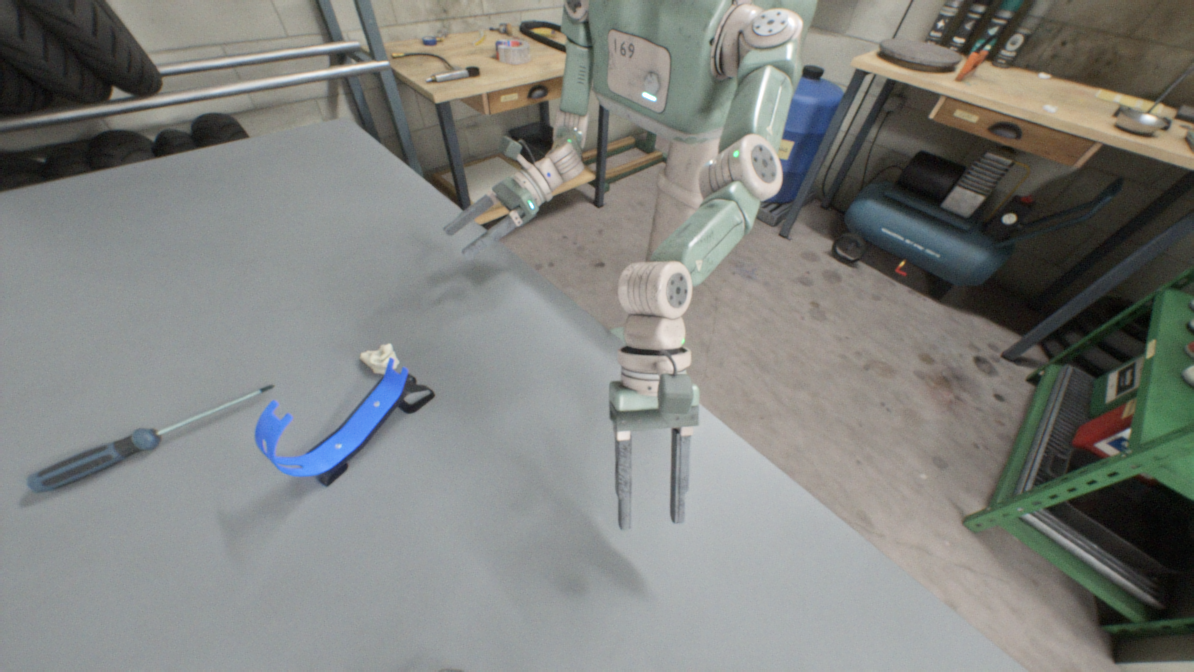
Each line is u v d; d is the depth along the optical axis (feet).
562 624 1.361
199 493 1.551
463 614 1.361
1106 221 5.640
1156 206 5.122
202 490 1.559
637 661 1.311
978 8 5.271
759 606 1.434
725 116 2.137
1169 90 4.143
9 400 1.742
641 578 1.465
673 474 1.333
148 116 4.377
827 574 1.516
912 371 5.502
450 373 1.984
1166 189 5.146
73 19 2.633
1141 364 4.387
